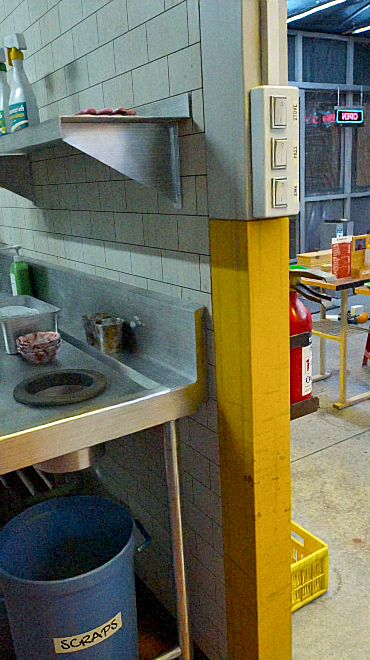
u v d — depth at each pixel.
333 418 2.981
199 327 1.128
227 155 0.979
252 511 1.123
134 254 1.352
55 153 1.665
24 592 1.163
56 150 1.653
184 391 1.138
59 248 1.788
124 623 1.281
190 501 1.345
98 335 1.372
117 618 1.254
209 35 0.960
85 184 1.521
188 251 1.144
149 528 1.591
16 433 0.963
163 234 1.217
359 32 5.825
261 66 0.922
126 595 1.276
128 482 1.661
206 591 1.362
